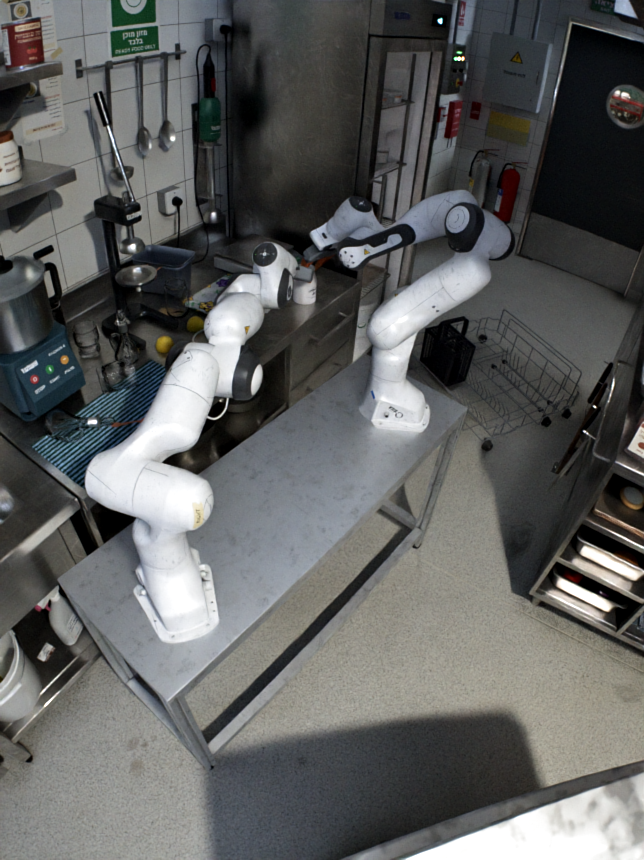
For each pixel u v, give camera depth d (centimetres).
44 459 127.0
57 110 133.9
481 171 400.5
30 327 121.8
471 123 397.8
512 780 151.9
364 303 254.8
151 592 108.8
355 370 181.3
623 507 159.2
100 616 111.9
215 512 135.6
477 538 226.4
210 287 188.0
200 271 200.1
